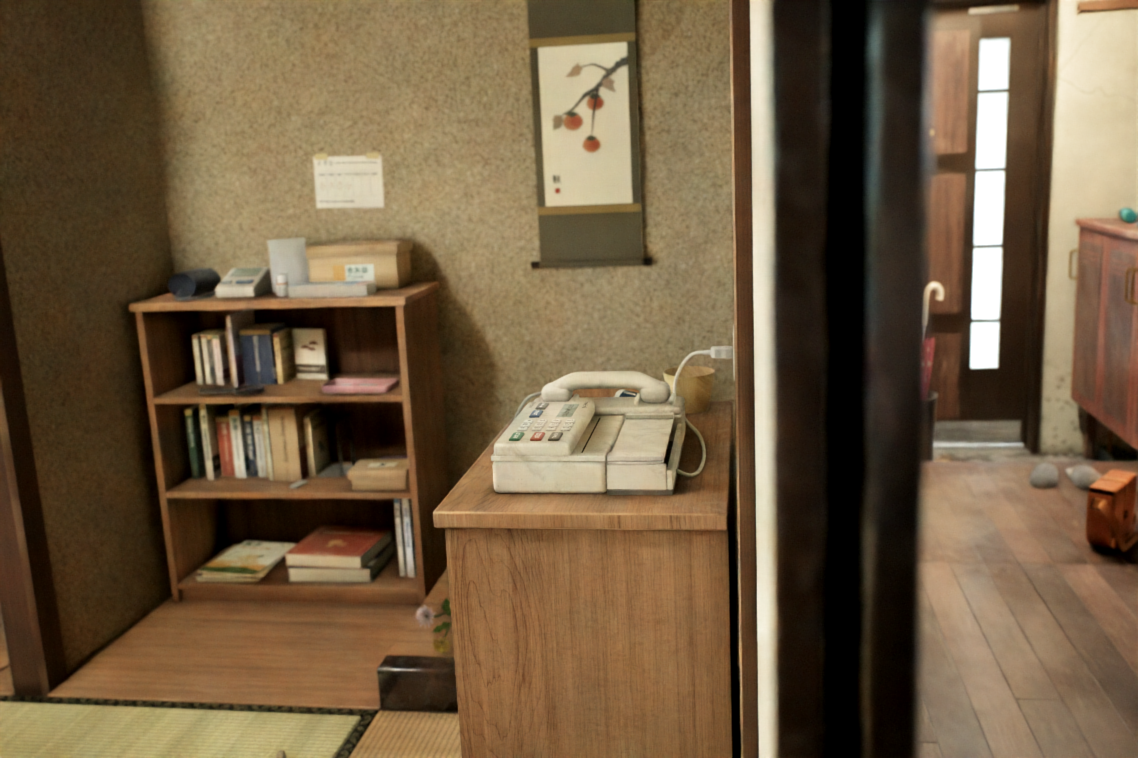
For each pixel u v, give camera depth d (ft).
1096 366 14.410
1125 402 13.299
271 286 10.216
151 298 10.109
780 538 1.375
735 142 4.069
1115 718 7.635
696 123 9.804
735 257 4.160
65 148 9.156
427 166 10.277
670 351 10.283
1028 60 15.164
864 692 1.409
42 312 8.828
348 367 10.722
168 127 10.602
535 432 4.939
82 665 9.255
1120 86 14.787
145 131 10.387
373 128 10.282
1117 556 10.505
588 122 9.894
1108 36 14.681
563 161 10.005
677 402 5.601
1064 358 15.655
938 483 12.958
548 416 5.271
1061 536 11.090
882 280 1.288
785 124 1.268
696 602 4.623
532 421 5.163
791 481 1.357
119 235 9.931
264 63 10.316
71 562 9.163
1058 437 15.903
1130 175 15.003
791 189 1.282
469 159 10.200
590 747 4.849
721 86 9.702
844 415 1.679
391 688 8.195
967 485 12.845
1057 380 15.735
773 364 1.333
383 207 10.430
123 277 9.987
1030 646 8.760
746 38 3.985
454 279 10.469
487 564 4.740
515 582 4.737
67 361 9.145
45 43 8.912
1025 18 15.058
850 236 1.547
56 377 8.996
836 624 1.885
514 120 10.056
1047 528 11.330
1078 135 15.000
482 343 10.560
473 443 10.794
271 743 7.837
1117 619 9.165
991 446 16.287
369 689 8.538
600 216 10.059
